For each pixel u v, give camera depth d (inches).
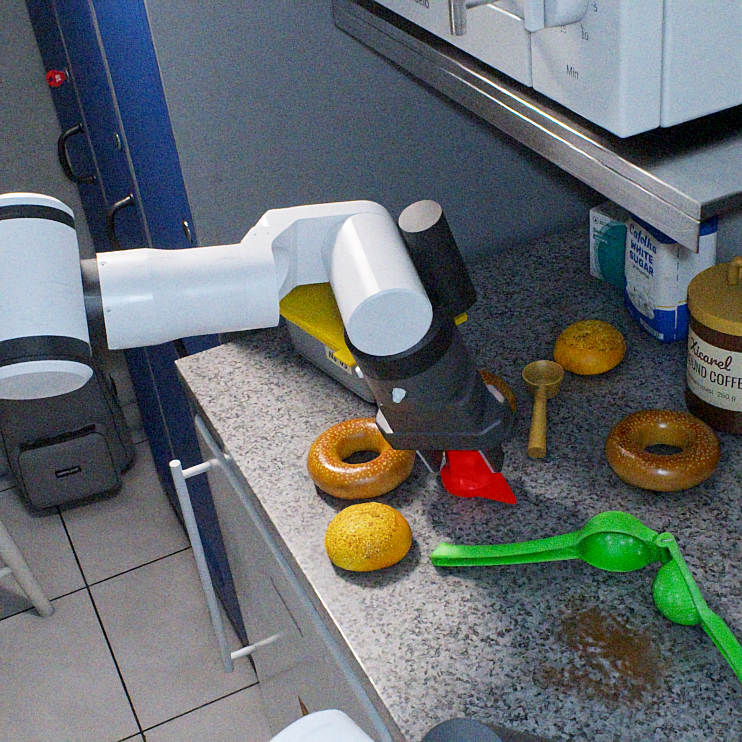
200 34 46.18
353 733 16.58
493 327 51.64
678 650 35.82
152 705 82.25
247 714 80.66
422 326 34.75
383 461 42.73
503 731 15.26
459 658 36.54
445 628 37.62
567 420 45.67
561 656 36.15
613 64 28.65
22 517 100.78
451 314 37.11
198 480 77.03
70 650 87.43
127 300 33.24
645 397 46.30
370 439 44.56
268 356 51.78
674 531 40.03
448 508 42.28
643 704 34.34
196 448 72.85
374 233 35.48
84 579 93.56
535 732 33.97
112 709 82.36
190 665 84.88
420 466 44.39
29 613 91.12
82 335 32.23
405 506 42.63
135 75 51.43
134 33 48.65
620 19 27.79
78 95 69.60
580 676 35.41
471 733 14.89
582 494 42.08
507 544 39.03
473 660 36.41
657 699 34.43
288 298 50.49
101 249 84.46
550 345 50.00
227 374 50.98
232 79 47.62
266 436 47.02
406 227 34.97
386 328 34.47
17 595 92.92
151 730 80.47
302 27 47.79
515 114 34.25
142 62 49.10
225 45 46.82
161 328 33.87
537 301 52.98
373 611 38.58
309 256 36.89
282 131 49.66
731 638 34.34
